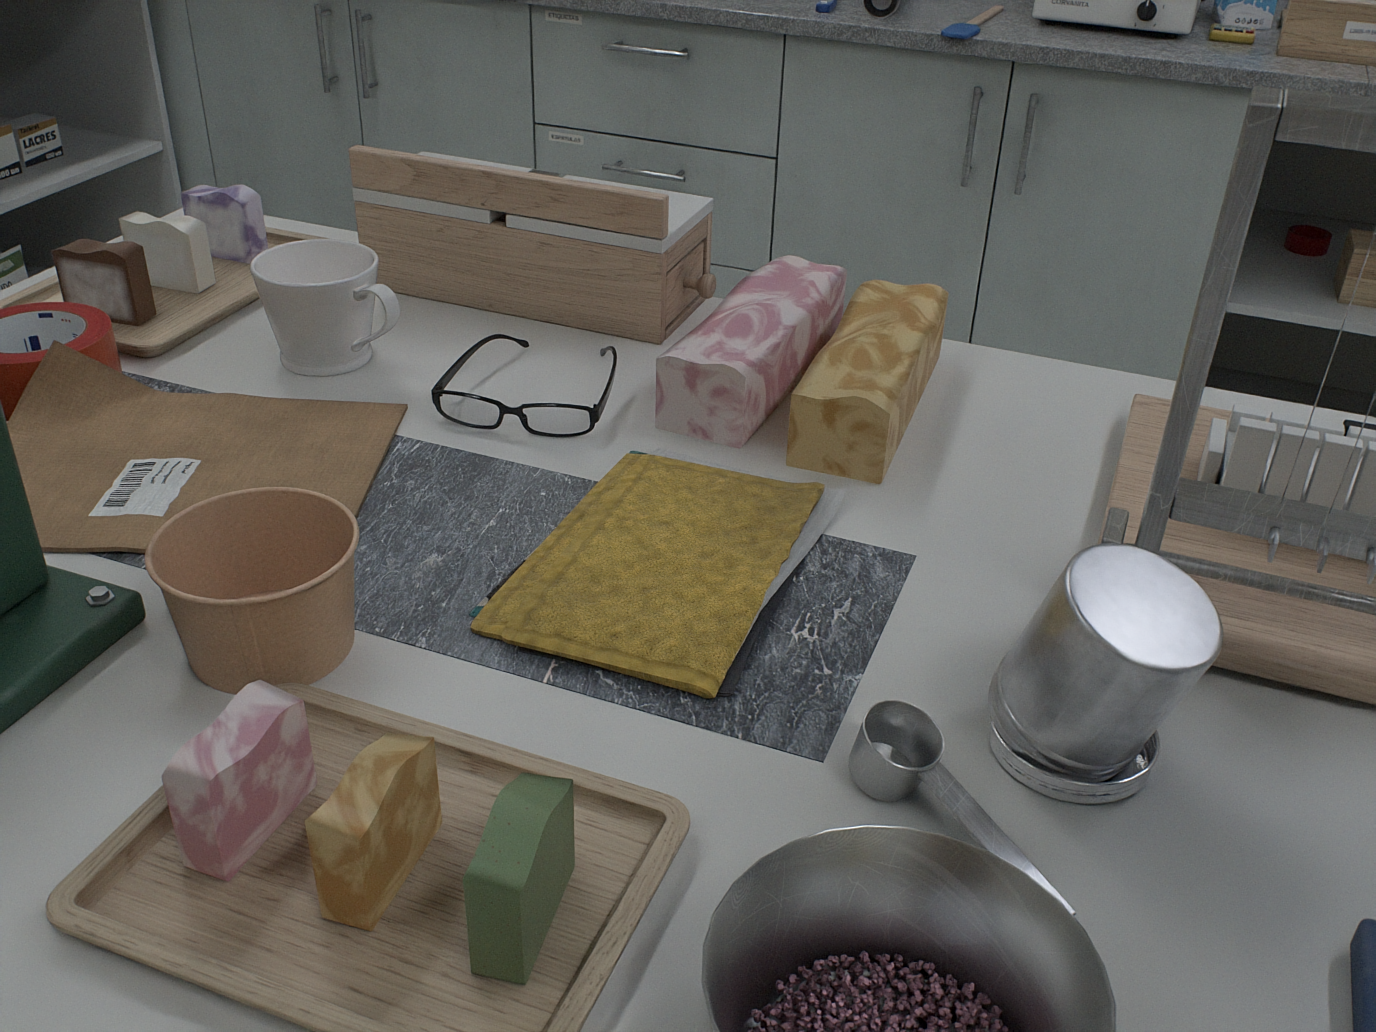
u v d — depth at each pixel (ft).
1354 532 2.379
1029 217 7.626
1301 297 7.640
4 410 3.253
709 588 2.679
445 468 3.142
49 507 2.924
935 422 3.417
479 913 1.830
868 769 2.209
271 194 9.549
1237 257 2.124
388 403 3.388
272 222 4.490
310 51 8.840
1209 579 2.709
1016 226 7.680
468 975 1.906
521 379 3.553
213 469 3.078
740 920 1.787
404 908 2.005
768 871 1.817
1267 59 6.930
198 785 1.932
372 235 3.937
